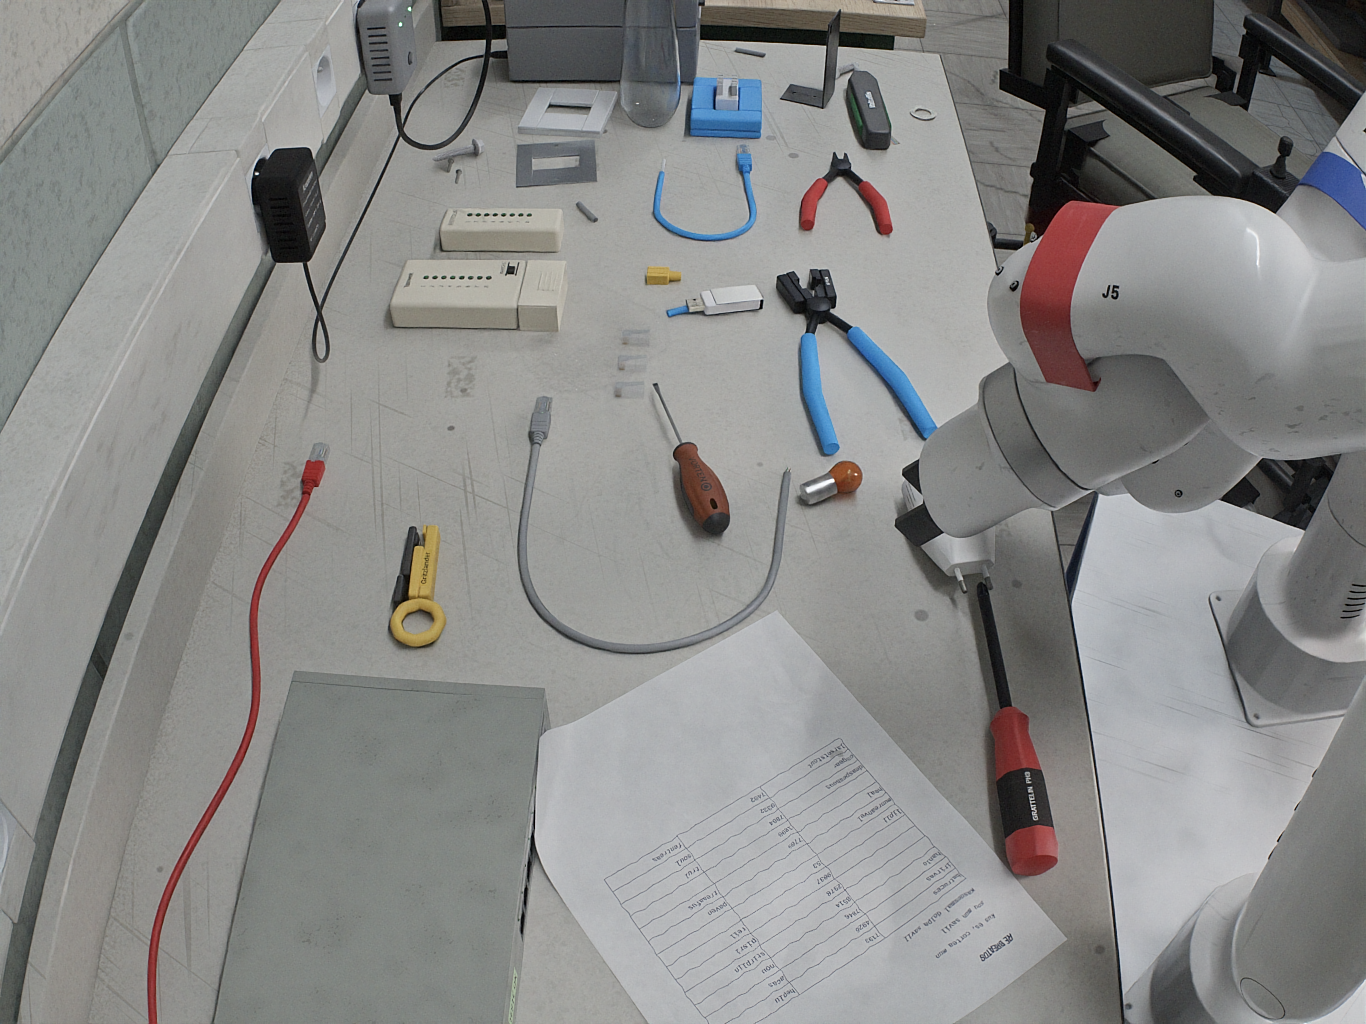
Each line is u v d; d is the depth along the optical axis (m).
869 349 0.926
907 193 1.094
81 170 0.600
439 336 0.955
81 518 0.542
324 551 0.808
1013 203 2.668
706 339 0.951
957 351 0.944
